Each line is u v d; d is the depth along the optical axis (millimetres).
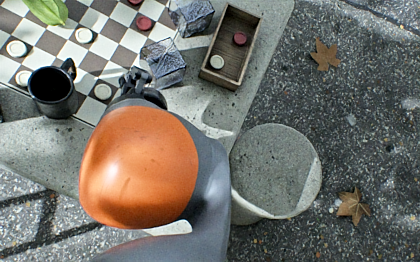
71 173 891
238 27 1073
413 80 2069
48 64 944
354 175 1862
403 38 2126
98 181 387
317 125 1891
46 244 1521
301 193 1313
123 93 647
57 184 881
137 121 414
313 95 1930
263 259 1672
